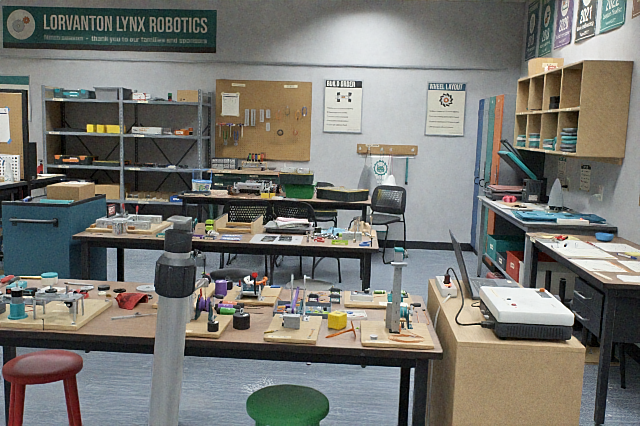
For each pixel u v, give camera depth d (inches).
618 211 173.21
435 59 287.34
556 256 145.04
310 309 93.77
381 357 80.26
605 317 119.61
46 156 288.31
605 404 121.47
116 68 297.18
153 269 241.50
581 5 207.78
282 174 233.52
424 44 286.80
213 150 299.22
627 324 121.20
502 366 75.05
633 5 168.28
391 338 80.28
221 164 298.40
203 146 299.28
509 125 242.17
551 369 74.71
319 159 296.55
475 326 80.88
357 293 98.48
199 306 85.19
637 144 163.04
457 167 292.92
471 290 92.99
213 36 292.11
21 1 296.01
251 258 266.78
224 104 295.07
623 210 170.00
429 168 293.80
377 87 290.59
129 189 299.40
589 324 126.98
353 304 95.56
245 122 294.73
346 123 293.35
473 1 282.29
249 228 164.16
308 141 294.85
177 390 27.06
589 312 127.23
